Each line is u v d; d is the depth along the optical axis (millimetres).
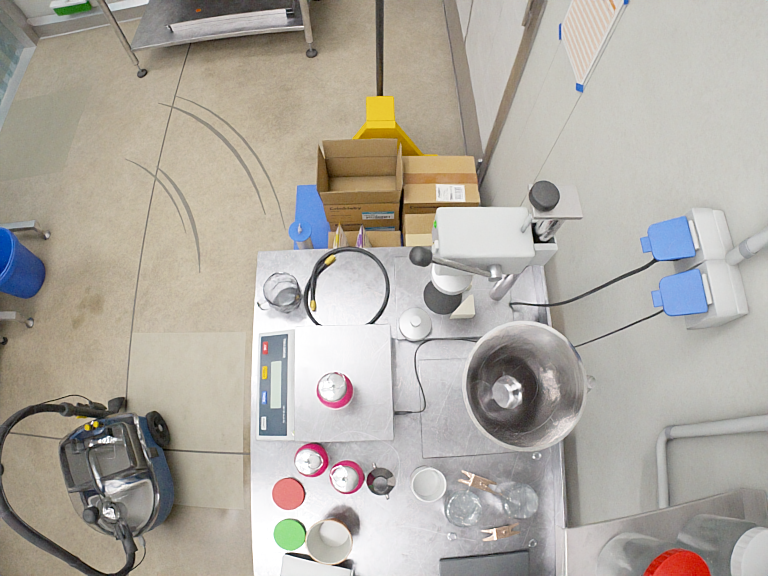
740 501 475
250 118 2430
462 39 2274
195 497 1825
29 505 1753
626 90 776
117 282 2122
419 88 2511
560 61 1072
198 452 1888
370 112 1882
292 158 2348
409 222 1747
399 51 2604
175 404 1950
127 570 1349
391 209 1819
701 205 595
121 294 2103
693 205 615
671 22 593
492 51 1716
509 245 797
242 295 2115
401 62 2574
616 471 860
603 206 927
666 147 672
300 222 1719
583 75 947
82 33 2718
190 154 2355
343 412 1003
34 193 2285
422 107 2467
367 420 998
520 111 1444
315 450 976
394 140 1741
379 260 1205
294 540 980
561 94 1095
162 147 2371
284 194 2281
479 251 793
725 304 499
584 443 1030
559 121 1129
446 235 801
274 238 2206
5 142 2409
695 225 536
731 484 507
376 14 1525
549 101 1183
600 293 961
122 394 1953
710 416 573
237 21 2374
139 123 2428
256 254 2179
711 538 462
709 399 579
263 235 2210
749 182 484
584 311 1047
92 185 2297
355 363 1037
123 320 2063
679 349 666
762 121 445
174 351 2025
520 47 1338
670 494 656
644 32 676
